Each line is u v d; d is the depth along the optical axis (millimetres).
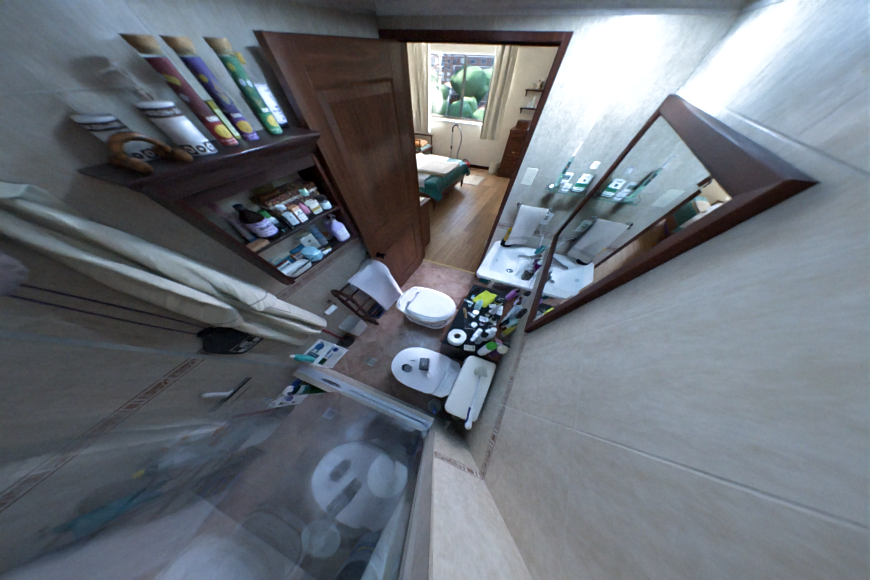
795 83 338
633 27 714
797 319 205
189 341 869
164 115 482
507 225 1670
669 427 260
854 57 276
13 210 429
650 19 690
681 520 210
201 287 707
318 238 1133
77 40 429
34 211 433
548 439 467
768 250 257
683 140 529
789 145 297
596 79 843
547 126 1031
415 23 884
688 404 254
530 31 795
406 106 1214
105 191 538
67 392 642
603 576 247
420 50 3367
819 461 158
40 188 464
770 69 404
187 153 519
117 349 688
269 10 636
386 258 1781
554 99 938
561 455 406
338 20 798
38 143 443
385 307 2011
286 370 1501
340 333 1923
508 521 454
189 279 673
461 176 3910
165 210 642
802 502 156
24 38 390
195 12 530
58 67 426
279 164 722
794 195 260
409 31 909
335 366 1812
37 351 562
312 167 865
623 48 757
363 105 934
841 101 264
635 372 345
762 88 399
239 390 1216
